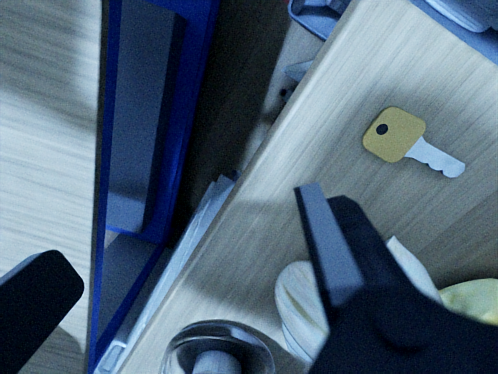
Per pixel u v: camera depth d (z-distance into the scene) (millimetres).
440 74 103
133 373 217
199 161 1057
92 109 310
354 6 101
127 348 480
